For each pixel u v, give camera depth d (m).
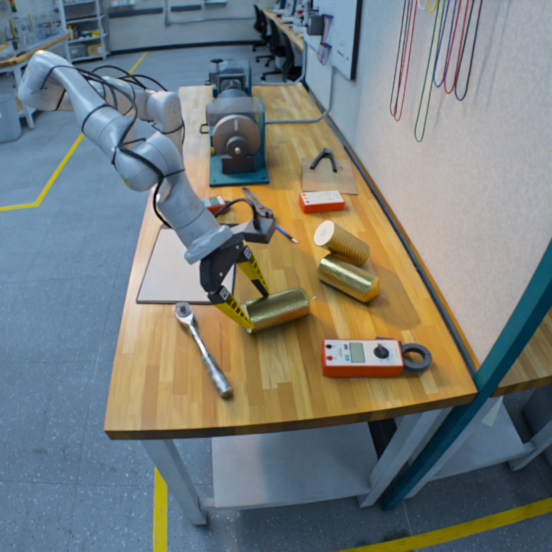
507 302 0.661
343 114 1.584
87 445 1.468
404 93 0.932
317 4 1.687
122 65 6.486
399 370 0.748
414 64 0.921
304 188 1.300
